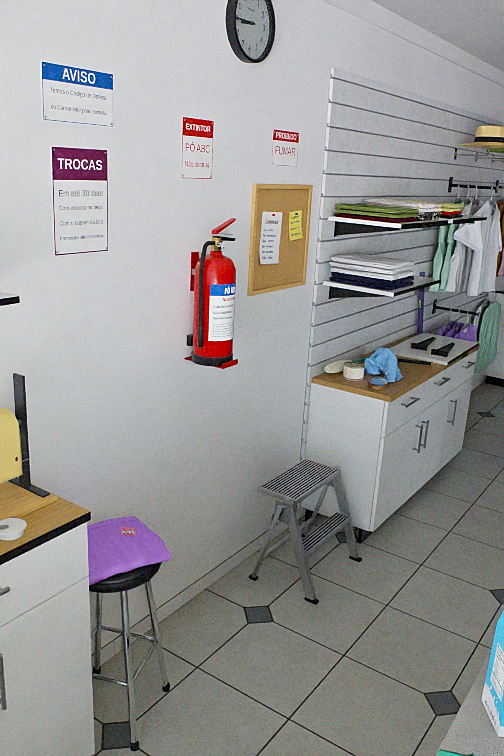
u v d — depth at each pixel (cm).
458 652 261.5
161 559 202.7
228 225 234.5
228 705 229.9
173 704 229.0
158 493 252.1
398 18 329.0
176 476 259.2
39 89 173.7
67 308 197.4
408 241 393.8
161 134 213.5
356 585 301.5
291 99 268.5
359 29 300.4
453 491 397.3
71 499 215.4
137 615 257.5
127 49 194.7
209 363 238.3
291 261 293.3
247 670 246.6
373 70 319.2
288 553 324.2
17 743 170.4
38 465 201.0
